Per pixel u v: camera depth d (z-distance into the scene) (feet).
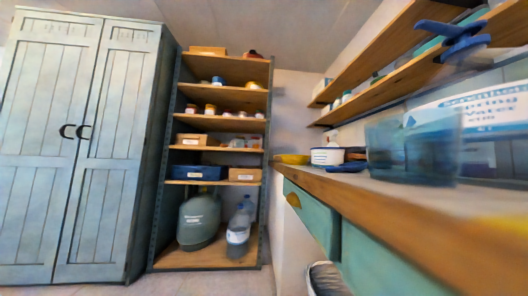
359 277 0.425
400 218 0.273
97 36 1.932
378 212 0.322
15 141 1.744
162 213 2.333
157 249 2.273
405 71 1.265
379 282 0.359
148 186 1.980
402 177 0.797
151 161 2.002
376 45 1.655
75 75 1.877
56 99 1.829
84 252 1.696
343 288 1.487
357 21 2.502
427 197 0.342
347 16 2.410
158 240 2.281
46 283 1.621
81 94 1.844
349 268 0.477
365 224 0.356
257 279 1.941
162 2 2.316
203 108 3.362
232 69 2.693
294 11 2.375
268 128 2.310
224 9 2.388
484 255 0.173
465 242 0.189
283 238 1.637
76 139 1.788
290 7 2.315
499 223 0.197
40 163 1.727
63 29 1.920
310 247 1.653
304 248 1.646
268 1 2.239
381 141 1.988
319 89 3.337
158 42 1.997
